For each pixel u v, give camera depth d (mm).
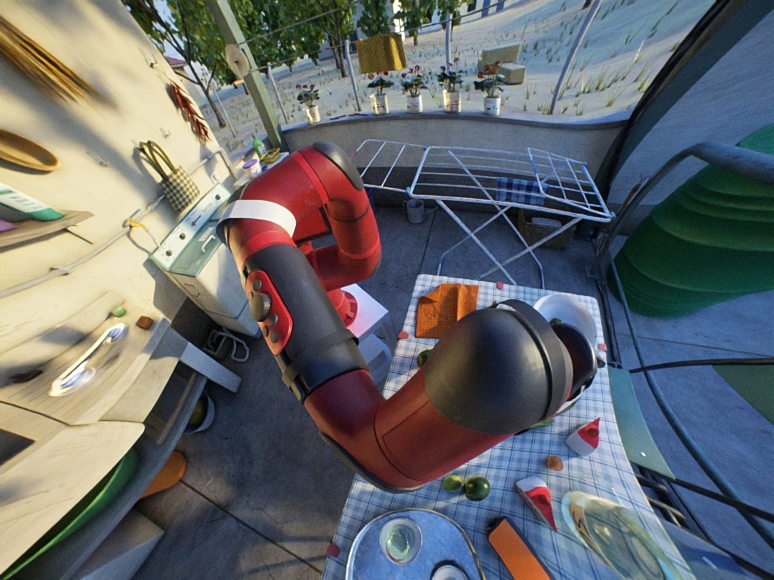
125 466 1073
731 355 1241
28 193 978
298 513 1163
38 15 1026
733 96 1248
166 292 1551
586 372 187
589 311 825
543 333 143
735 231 1007
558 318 796
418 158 2115
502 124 1629
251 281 297
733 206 987
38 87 1002
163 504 1277
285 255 311
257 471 1337
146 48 1234
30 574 999
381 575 500
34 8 1023
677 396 1153
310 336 255
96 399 857
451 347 165
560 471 558
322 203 430
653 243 1221
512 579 468
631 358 1301
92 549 1002
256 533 1120
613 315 1497
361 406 230
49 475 810
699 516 943
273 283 284
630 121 1229
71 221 936
